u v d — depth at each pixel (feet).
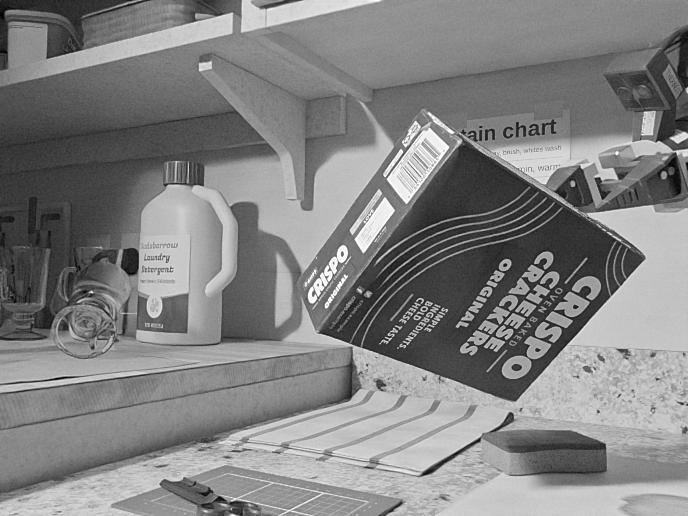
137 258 4.230
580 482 1.880
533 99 3.041
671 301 2.711
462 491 1.776
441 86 3.276
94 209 4.526
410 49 2.881
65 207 4.612
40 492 1.690
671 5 2.394
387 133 3.415
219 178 3.974
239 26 2.731
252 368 2.639
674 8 2.419
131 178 4.358
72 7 4.656
